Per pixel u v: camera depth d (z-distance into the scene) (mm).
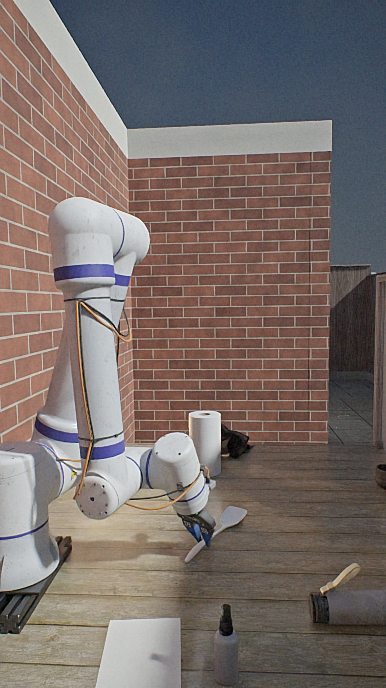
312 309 3273
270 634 938
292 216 3228
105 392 989
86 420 987
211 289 3317
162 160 3263
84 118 2316
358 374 8228
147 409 3434
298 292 3271
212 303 3326
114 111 2915
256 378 3349
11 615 955
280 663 862
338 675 832
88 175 2375
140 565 1192
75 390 998
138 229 1128
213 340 3349
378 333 2093
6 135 1510
